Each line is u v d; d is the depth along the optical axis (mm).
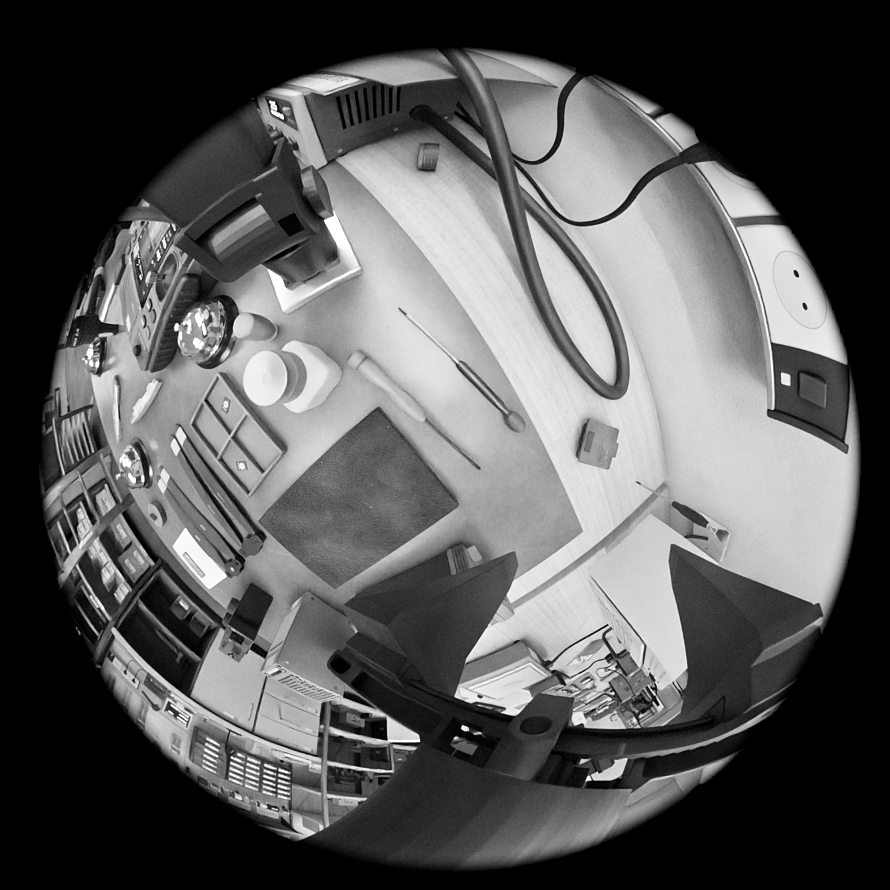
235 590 271
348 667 77
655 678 206
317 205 72
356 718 1684
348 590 293
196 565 243
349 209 154
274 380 125
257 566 262
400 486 243
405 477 241
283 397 137
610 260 192
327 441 230
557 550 323
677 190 52
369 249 176
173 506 208
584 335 234
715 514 234
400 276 191
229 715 578
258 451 214
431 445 248
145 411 162
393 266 186
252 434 207
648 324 210
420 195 161
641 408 276
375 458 231
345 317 195
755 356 91
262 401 125
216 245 53
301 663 189
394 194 156
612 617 285
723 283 84
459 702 51
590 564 354
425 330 207
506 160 90
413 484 245
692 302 133
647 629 211
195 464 202
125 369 128
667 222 91
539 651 434
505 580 110
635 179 77
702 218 55
